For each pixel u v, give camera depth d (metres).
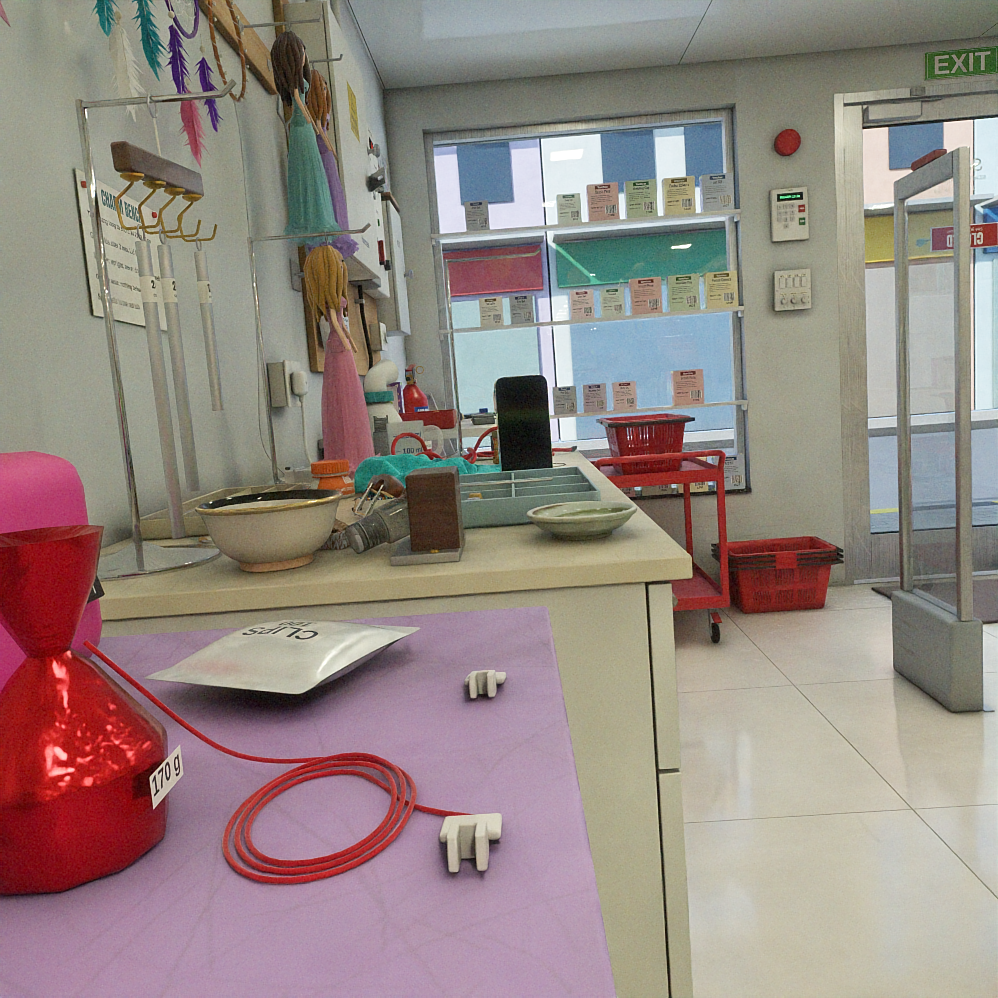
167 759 0.273
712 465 3.237
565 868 0.243
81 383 0.894
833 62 3.606
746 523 3.853
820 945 1.496
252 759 0.309
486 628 0.491
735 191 3.735
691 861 1.780
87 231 0.925
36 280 0.823
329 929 0.223
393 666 0.435
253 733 0.361
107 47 1.017
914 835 1.816
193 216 1.260
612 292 3.719
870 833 1.836
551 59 3.453
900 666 2.720
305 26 1.856
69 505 0.422
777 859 1.764
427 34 3.123
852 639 3.119
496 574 0.650
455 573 0.651
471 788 0.296
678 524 3.857
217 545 0.705
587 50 3.389
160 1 1.196
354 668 0.410
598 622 0.658
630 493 3.827
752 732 2.386
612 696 0.666
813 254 3.704
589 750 0.671
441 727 0.351
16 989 0.210
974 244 3.667
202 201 1.303
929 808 1.921
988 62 3.595
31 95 0.840
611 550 0.688
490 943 0.213
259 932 0.224
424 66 3.424
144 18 0.975
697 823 1.927
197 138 1.137
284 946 0.218
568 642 0.661
